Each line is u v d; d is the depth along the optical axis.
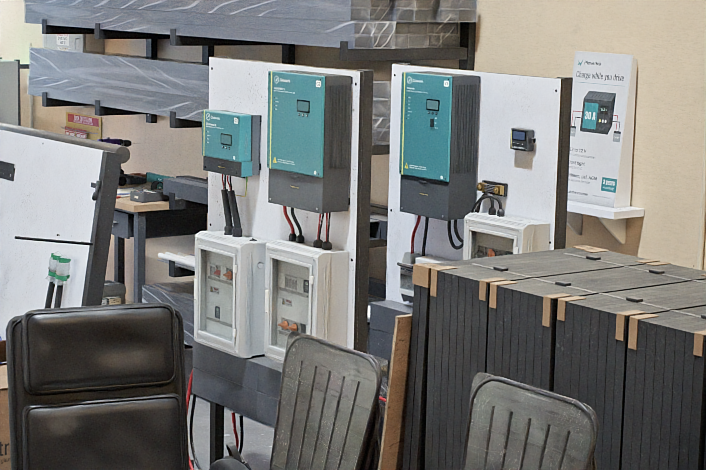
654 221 6.221
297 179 5.320
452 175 5.700
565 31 6.527
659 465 3.873
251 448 7.133
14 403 4.394
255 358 5.704
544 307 4.146
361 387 3.532
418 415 4.601
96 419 4.437
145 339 4.490
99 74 8.292
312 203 5.263
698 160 6.023
